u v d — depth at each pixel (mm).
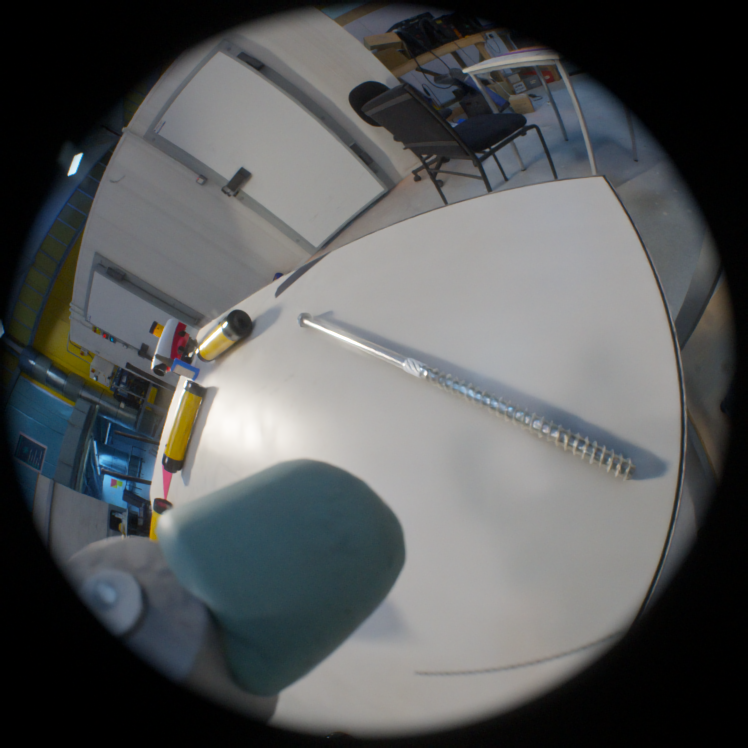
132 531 2911
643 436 54
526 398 92
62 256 3466
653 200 482
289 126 1302
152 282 2047
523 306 107
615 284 77
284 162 1533
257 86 952
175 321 551
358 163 1668
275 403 213
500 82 1274
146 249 1760
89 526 2343
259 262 2309
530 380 94
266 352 268
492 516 82
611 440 63
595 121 745
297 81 1065
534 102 1153
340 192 1846
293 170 1606
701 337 241
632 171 560
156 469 584
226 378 334
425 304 148
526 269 112
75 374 4537
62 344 4143
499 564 71
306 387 192
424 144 781
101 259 1548
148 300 2053
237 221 1922
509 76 1309
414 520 101
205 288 2337
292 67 946
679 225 386
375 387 148
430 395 123
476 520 85
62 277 3704
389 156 1754
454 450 104
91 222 1227
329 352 190
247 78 868
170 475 412
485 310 121
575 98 351
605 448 64
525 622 51
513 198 133
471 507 89
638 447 54
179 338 546
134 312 2079
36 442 2676
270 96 1054
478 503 88
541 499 73
